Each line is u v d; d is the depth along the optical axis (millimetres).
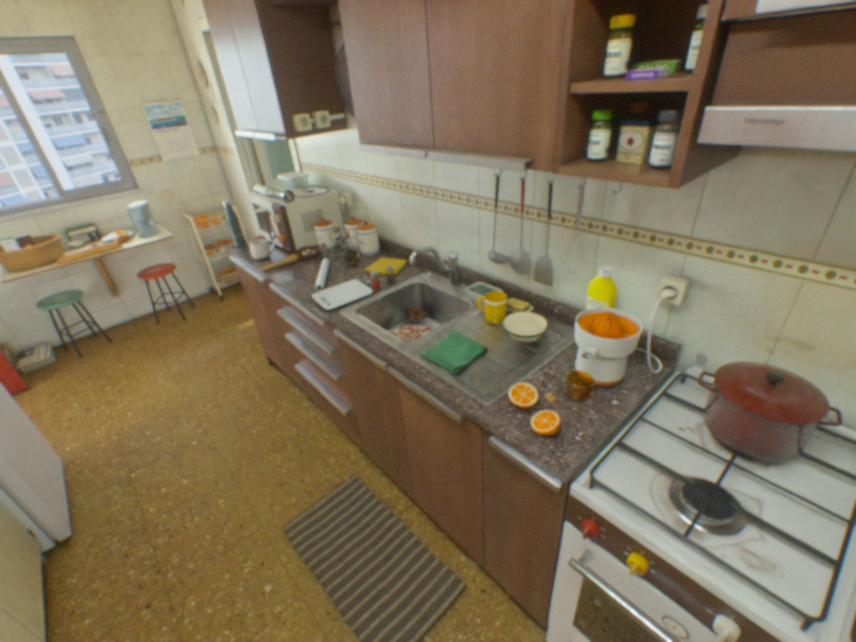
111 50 3030
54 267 2868
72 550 1859
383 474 2072
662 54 967
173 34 3228
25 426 2006
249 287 2492
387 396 1579
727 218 1018
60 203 3170
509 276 1645
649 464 999
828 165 850
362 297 1768
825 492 903
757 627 733
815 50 598
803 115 618
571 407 1119
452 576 1624
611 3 855
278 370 2889
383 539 1779
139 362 3119
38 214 3081
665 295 1127
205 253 3645
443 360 1324
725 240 1040
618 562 941
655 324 1267
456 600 1558
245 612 1582
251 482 2096
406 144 1295
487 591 1575
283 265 2148
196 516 1955
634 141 882
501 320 1501
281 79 1791
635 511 901
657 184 800
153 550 1827
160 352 3215
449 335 1436
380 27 1180
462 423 1236
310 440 2306
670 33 941
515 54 911
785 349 1037
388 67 1220
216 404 2634
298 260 2190
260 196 2344
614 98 987
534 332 1410
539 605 1329
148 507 2019
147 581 1713
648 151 885
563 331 1425
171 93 3347
